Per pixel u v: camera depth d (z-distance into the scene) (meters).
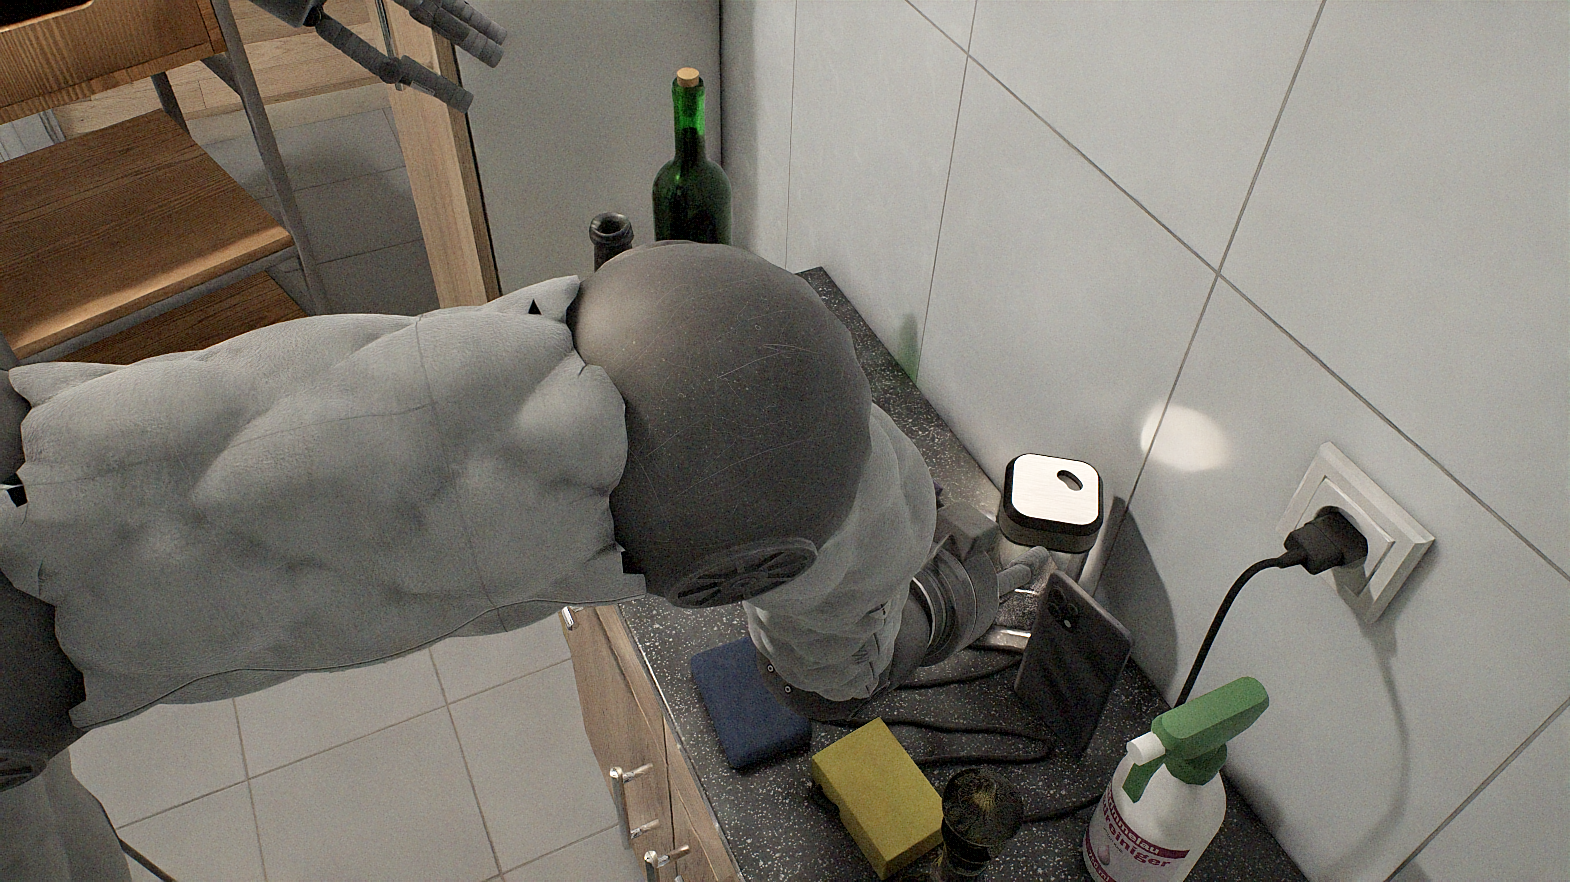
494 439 0.277
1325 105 0.629
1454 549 0.641
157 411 0.261
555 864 1.690
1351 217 0.636
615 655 1.177
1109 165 0.807
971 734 0.915
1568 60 0.508
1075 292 0.888
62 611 0.254
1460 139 0.564
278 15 0.679
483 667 1.909
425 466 0.270
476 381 0.276
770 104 1.312
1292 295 0.691
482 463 0.275
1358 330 0.654
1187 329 0.785
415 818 1.731
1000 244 0.964
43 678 0.257
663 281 0.296
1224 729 0.683
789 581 0.327
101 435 0.257
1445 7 0.551
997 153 0.928
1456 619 0.654
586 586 0.296
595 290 0.303
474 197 1.386
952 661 0.960
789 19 1.200
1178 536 0.864
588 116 1.378
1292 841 0.852
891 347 1.216
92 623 0.254
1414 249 0.606
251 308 2.112
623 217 0.989
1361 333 0.653
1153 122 0.754
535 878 1.675
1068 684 0.869
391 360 0.277
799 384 0.292
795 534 0.301
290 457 0.261
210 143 2.911
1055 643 0.859
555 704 1.867
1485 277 0.574
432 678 1.893
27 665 0.254
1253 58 0.664
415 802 1.748
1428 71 0.569
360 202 2.763
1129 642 0.789
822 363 0.298
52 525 0.249
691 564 0.296
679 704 0.926
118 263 1.845
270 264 1.915
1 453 0.256
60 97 1.558
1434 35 0.560
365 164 2.869
